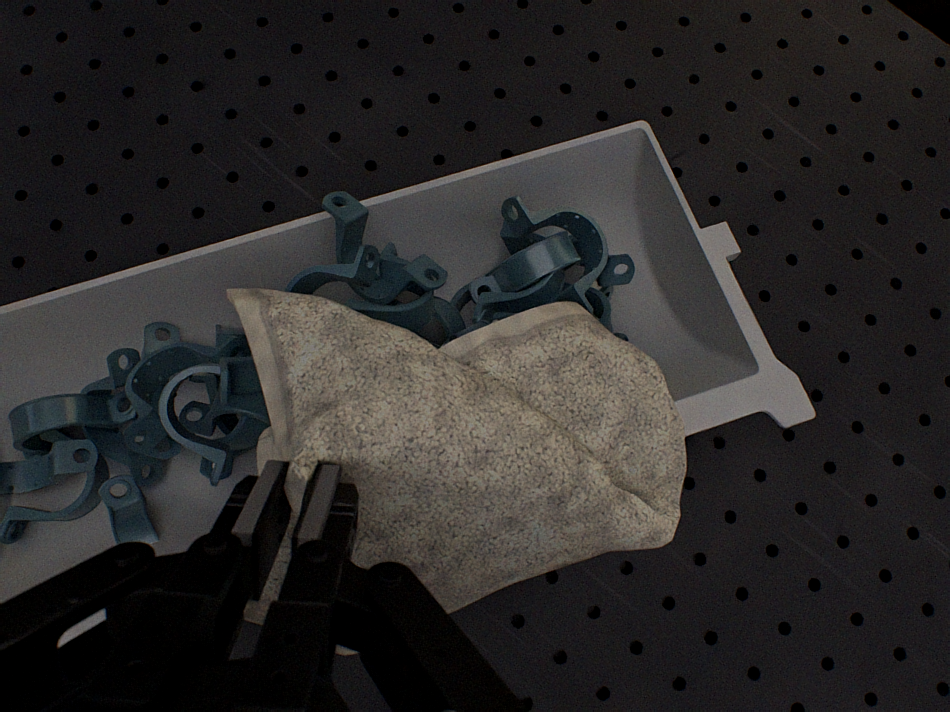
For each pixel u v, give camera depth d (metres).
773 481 0.310
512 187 0.288
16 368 0.282
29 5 0.342
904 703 0.294
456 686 0.124
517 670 0.291
